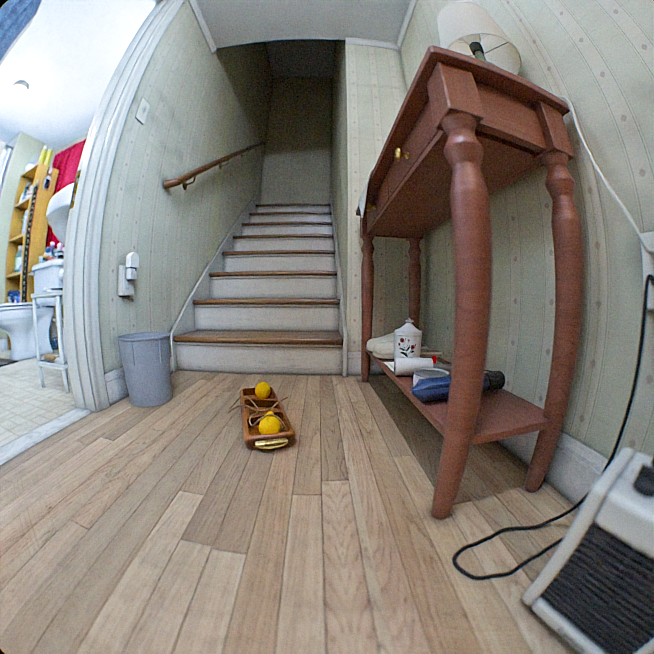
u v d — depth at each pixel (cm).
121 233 79.1
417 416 81.3
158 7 44.9
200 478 46.4
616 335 28.0
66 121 114.3
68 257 59.1
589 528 12.2
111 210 70.7
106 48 65.4
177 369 127.3
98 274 69.1
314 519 38.4
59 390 75.5
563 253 32.9
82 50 54.2
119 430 58.7
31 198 113.4
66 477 32.9
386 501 42.8
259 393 90.0
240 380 117.5
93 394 66.0
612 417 27.0
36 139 109.3
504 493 39.5
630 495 9.8
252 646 14.3
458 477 34.6
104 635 8.0
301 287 175.6
